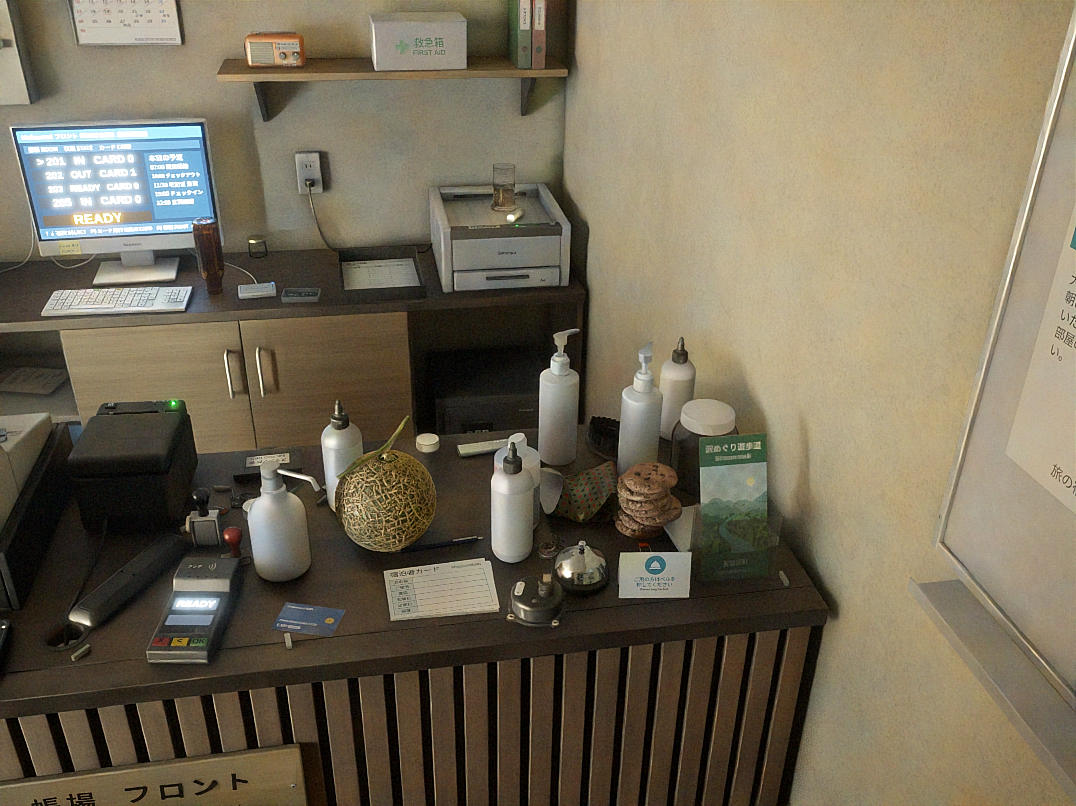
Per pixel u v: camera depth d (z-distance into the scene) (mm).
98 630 1317
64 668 1256
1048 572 931
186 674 1250
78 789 1316
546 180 3078
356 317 2695
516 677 1374
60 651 1282
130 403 1593
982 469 1021
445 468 1676
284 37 2606
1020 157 947
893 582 1240
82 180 2687
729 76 1659
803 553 1501
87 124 2626
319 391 2784
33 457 1470
